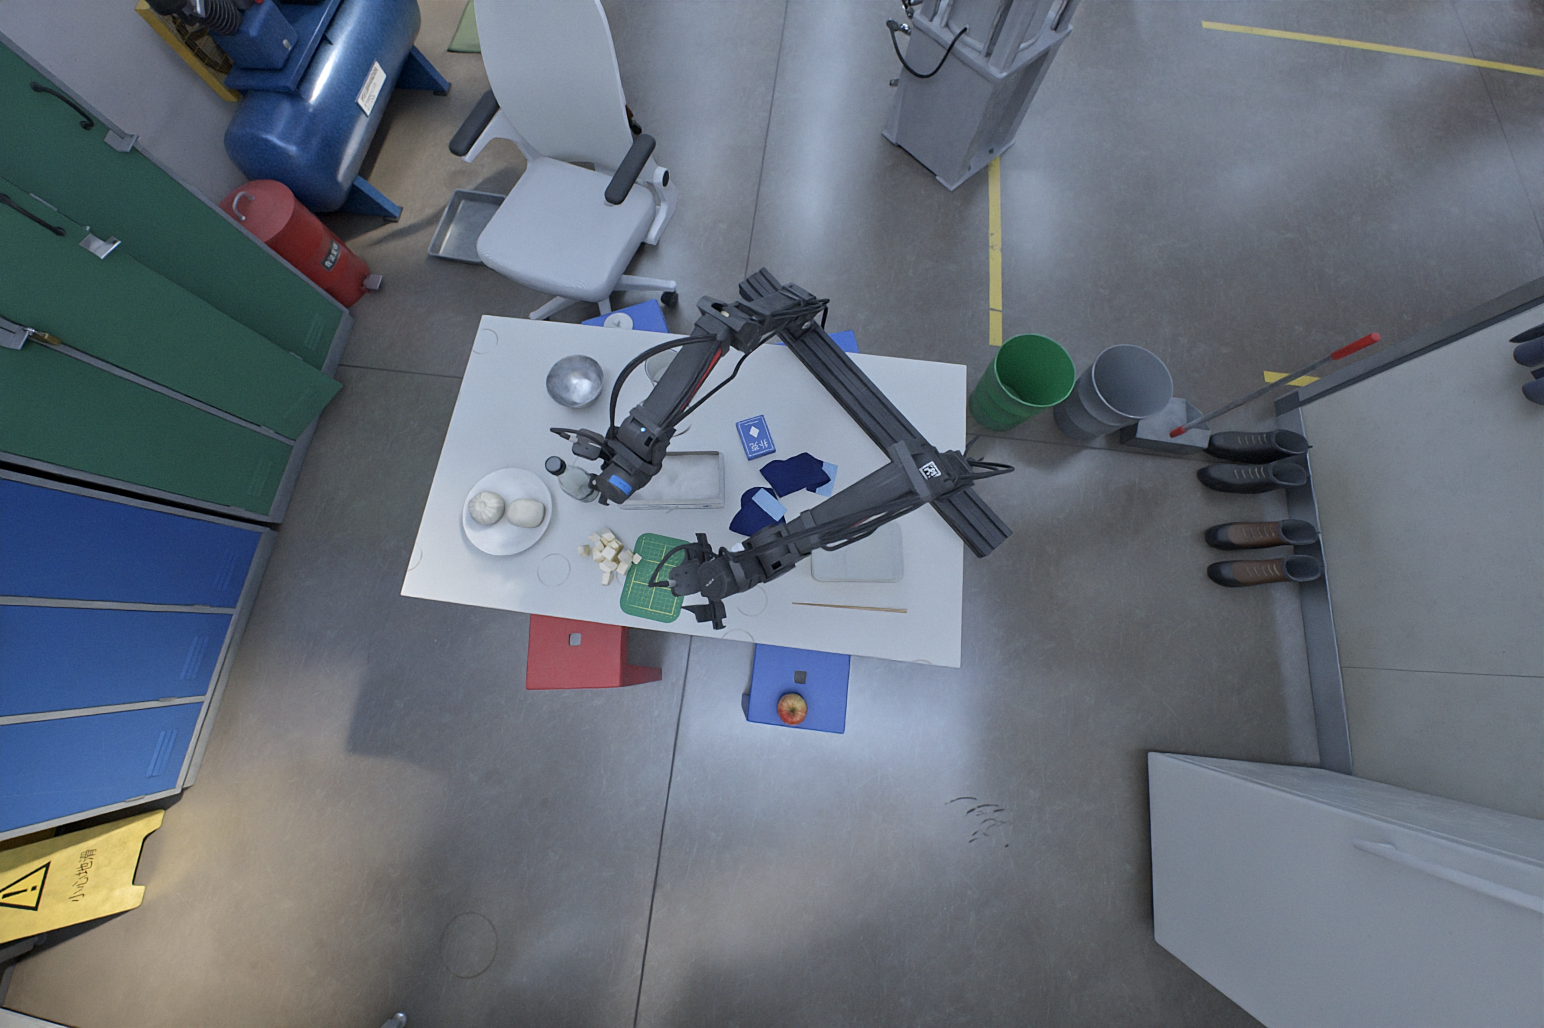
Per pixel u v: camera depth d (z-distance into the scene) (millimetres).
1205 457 1931
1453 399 1418
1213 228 2207
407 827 1622
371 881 1581
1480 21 2566
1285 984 1106
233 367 1580
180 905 1560
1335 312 2095
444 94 2426
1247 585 1751
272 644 1773
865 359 1226
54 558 1240
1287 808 1168
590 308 2117
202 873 1584
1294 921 1111
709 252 2185
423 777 1661
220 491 1637
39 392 1180
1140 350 1729
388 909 1561
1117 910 1547
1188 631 1765
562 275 1619
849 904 1561
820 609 1075
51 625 1245
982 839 1604
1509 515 1271
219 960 1520
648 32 2534
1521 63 2487
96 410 1295
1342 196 2253
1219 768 1435
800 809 1632
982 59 1813
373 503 1906
